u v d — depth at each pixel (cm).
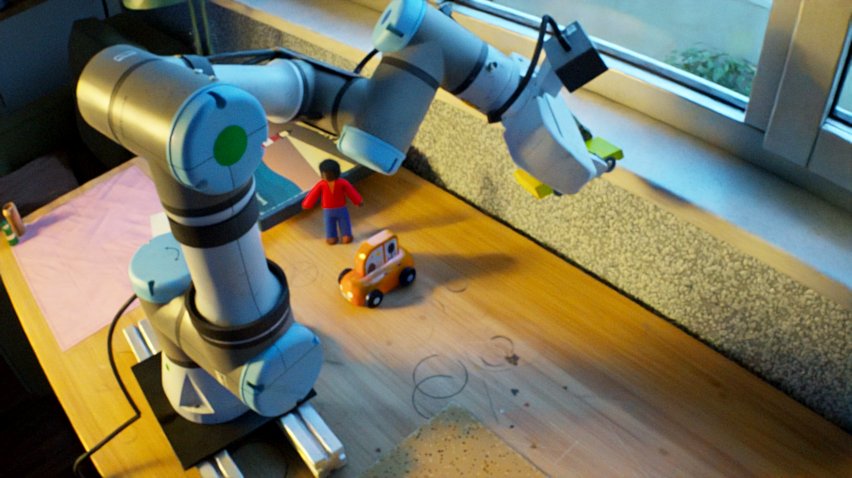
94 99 44.2
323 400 78.0
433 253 98.1
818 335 69.7
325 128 62.0
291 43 127.4
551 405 76.5
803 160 67.0
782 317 73.1
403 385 79.6
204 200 43.1
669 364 80.3
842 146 62.3
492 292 91.5
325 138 112.7
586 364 81.1
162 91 40.2
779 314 73.2
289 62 59.9
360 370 81.5
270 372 53.4
